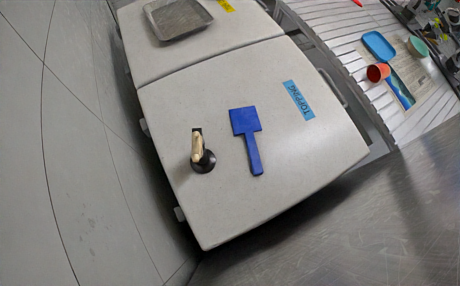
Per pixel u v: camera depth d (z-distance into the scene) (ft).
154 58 2.349
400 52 2.811
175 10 2.654
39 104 0.709
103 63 2.186
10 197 0.384
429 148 1.039
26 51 0.644
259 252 1.391
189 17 2.597
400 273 0.331
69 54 1.206
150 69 2.293
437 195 0.506
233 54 2.396
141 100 2.157
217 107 2.153
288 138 2.073
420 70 2.722
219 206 1.835
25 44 0.636
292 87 2.273
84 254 0.632
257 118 2.101
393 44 2.862
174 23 2.551
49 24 0.921
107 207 1.057
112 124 1.817
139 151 2.478
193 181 1.899
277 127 2.107
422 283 0.247
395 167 1.312
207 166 1.913
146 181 2.192
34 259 0.370
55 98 0.881
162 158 1.960
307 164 1.992
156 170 2.998
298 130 2.106
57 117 0.857
